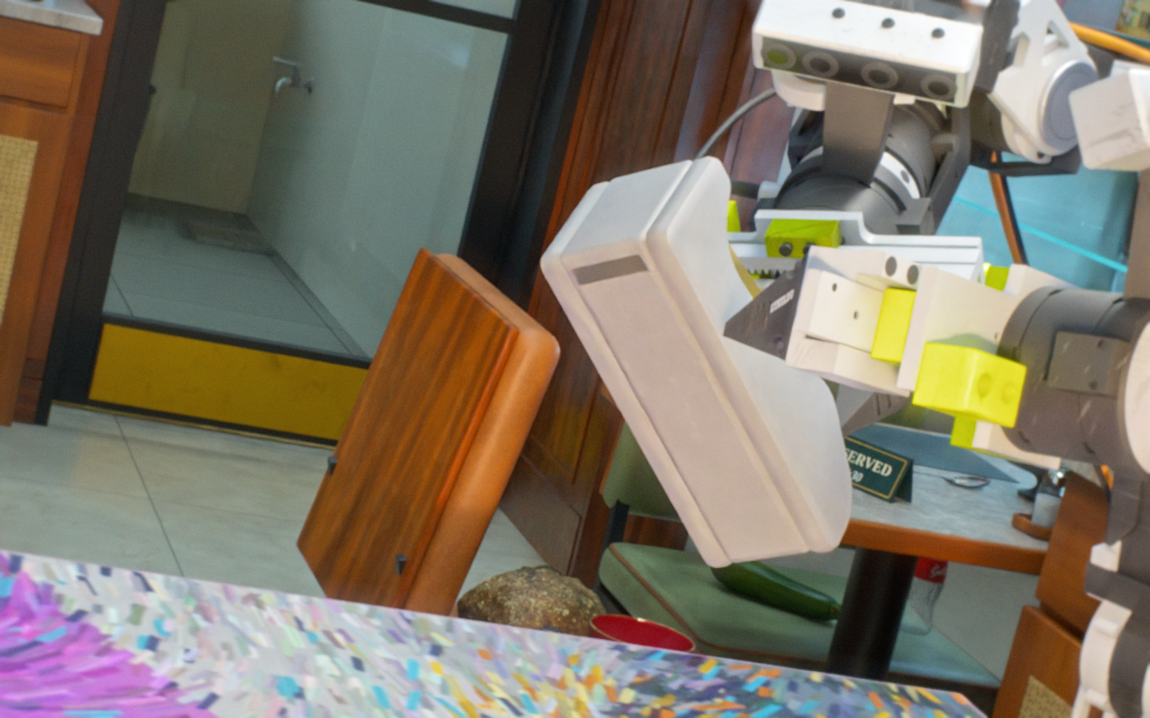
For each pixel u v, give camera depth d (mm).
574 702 1684
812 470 969
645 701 1723
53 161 4890
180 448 5534
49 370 5417
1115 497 1408
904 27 1053
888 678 3345
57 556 4556
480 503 2671
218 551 4827
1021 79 1143
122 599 1672
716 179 947
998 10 1116
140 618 1642
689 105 5004
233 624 1676
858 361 834
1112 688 1420
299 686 1585
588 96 5660
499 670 1714
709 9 4972
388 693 1612
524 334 2656
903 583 3094
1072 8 5088
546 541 5333
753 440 955
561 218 5626
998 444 859
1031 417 846
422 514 2689
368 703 1584
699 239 931
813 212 1063
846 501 986
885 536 2774
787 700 1804
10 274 4916
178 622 1653
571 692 1704
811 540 974
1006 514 2991
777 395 957
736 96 4952
